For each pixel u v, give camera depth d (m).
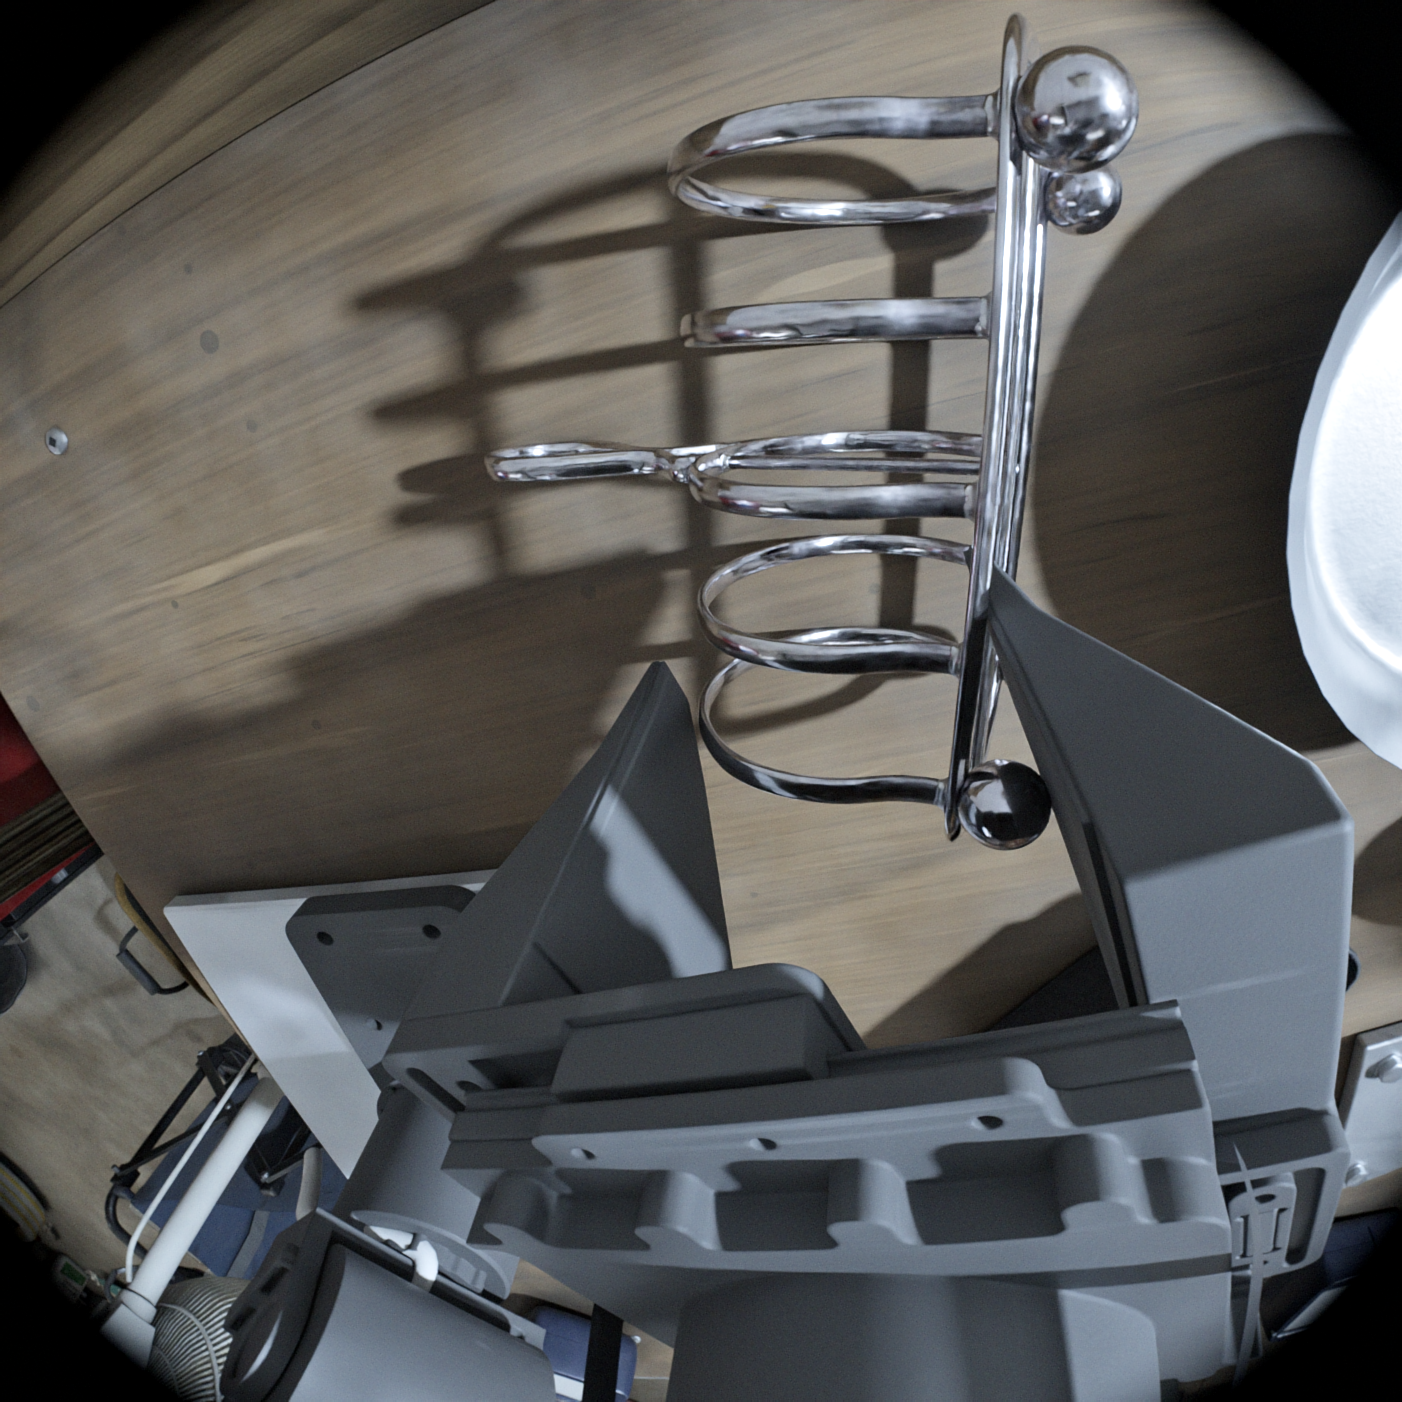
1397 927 0.213
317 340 0.175
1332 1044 0.074
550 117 0.150
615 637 0.201
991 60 0.136
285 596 0.207
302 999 0.268
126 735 0.237
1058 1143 0.058
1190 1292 0.064
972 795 0.117
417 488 0.189
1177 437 0.163
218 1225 1.326
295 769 0.234
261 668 0.219
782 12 0.136
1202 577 0.176
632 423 0.177
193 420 0.187
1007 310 0.090
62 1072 2.017
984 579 0.105
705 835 0.147
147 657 0.222
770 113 0.086
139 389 0.185
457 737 0.221
